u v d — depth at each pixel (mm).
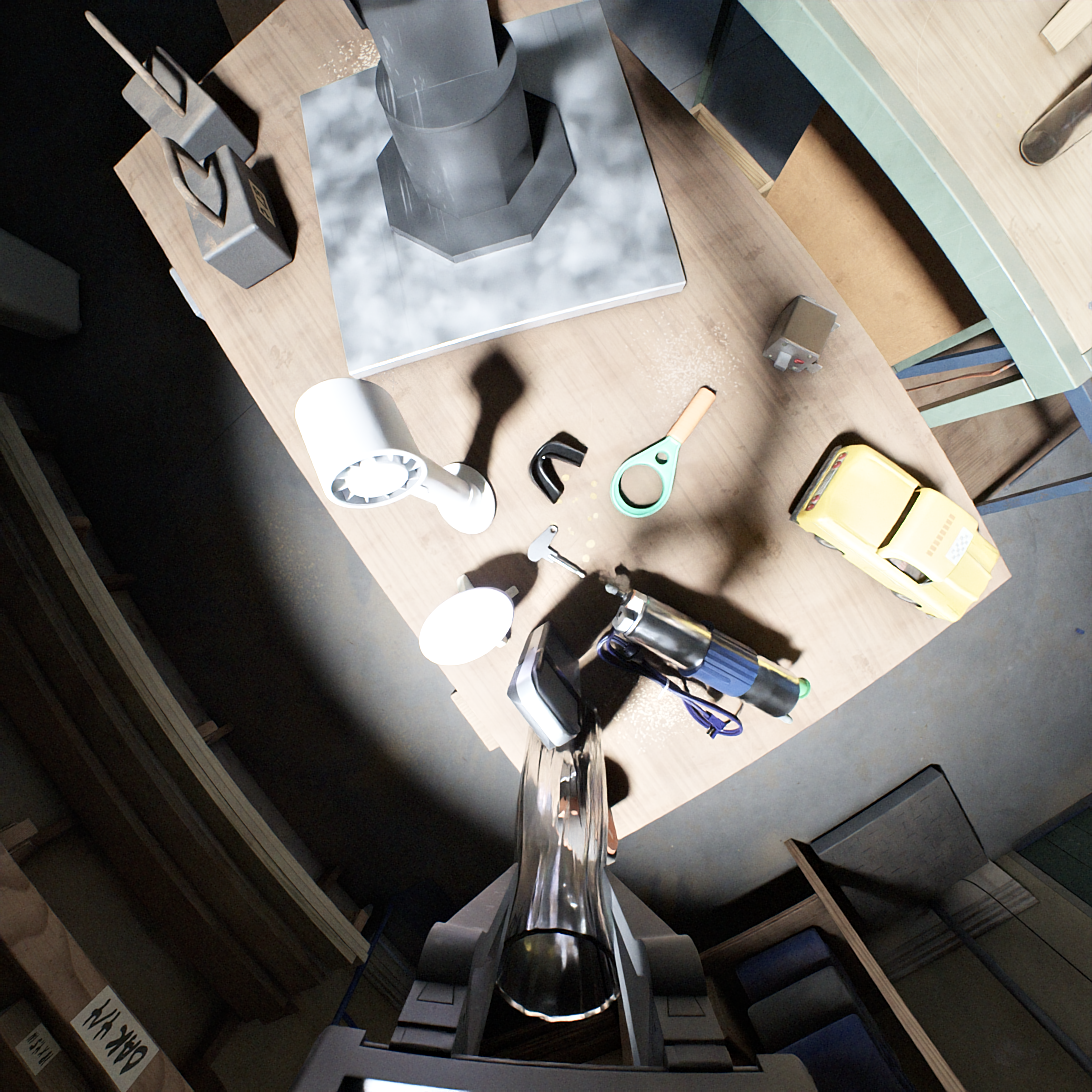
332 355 322
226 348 329
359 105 290
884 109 231
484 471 318
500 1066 68
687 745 321
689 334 298
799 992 749
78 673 706
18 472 730
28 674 696
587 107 277
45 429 1173
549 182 276
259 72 309
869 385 289
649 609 269
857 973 874
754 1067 68
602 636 320
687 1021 77
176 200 324
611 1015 912
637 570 314
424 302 298
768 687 253
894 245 388
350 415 151
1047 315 230
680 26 926
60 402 1160
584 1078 66
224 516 1131
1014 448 842
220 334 329
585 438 310
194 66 1041
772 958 846
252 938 720
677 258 281
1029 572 956
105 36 228
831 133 364
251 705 1170
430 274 296
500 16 289
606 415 308
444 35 181
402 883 1175
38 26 1073
